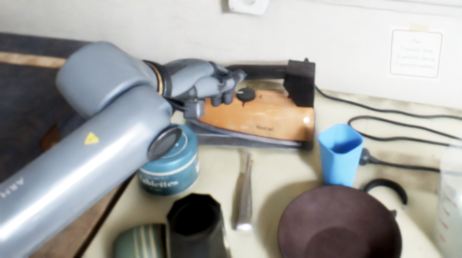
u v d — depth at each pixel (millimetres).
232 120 986
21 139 825
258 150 987
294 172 943
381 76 1100
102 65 539
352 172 885
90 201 497
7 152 801
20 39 1052
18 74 958
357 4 1012
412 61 1064
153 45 1181
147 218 860
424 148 999
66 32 1211
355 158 868
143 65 590
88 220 883
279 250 813
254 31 1106
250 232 830
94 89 530
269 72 950
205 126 1012
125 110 516
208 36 1137
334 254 806
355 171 895
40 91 918
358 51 1079
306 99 961
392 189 915
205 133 1005
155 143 518
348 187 850
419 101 1113
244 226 824
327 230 841
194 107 561
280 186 916
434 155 984
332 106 1096
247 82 1160
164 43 1171
